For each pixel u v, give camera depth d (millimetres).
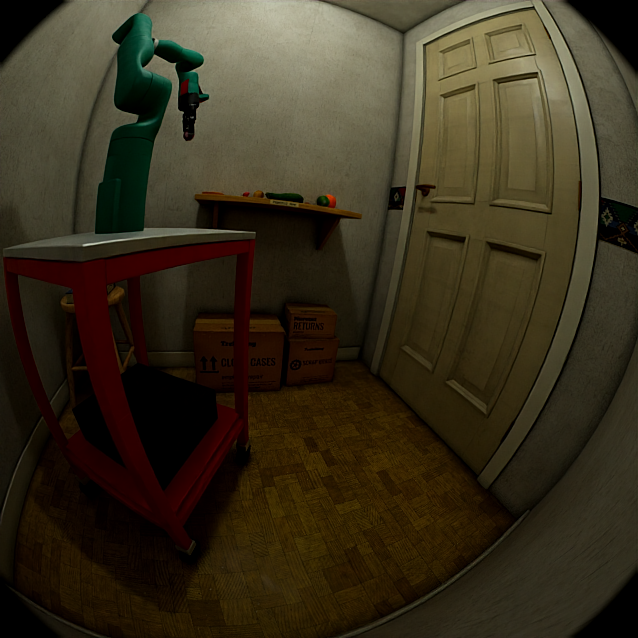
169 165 857
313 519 586
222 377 1056
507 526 494
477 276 799
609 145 213
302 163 1056
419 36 727
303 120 967
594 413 366
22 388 430
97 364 192
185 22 494
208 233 359
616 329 326
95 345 187
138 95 241
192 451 511
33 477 344
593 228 361
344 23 733
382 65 921
